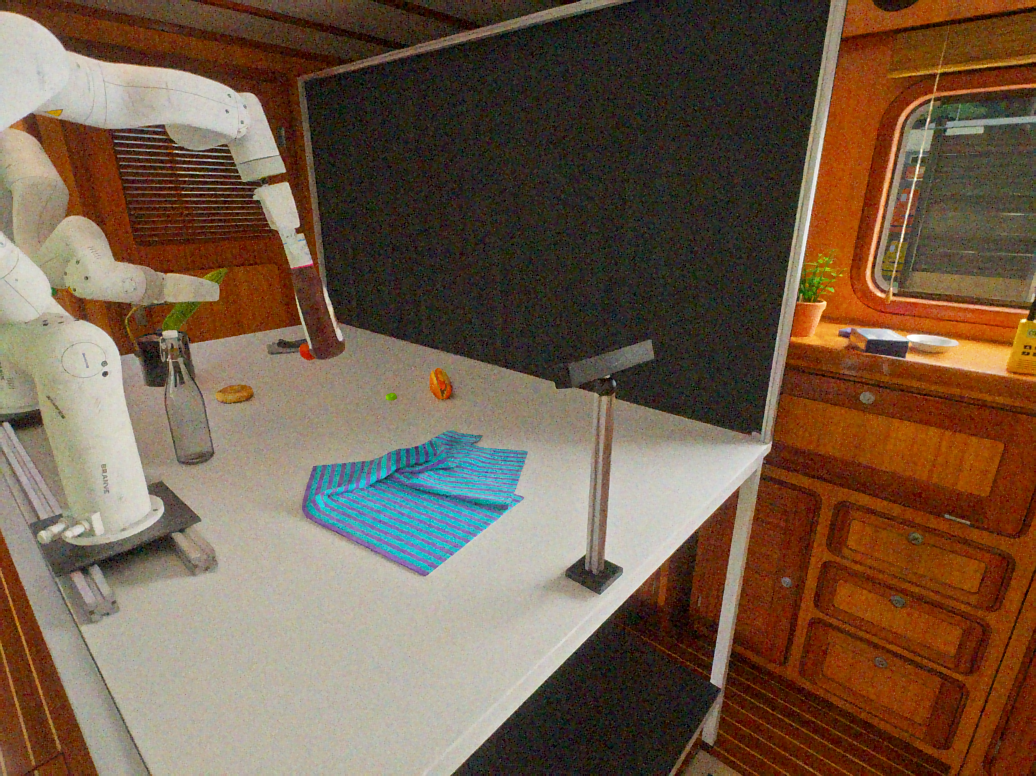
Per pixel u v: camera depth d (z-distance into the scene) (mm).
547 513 928
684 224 1229
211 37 2190
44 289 691
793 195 1070
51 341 697
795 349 1381
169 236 2249
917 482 1278
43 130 1892
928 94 1438
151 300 1080
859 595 1432
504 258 1609
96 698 586
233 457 1120
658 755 1237
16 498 966
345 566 792
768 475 1526
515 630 677
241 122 848
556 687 1407
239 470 1067
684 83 1152
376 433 1237
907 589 1357
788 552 1529
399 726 554
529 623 688
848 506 1401
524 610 710
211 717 562
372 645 653
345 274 2198
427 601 725
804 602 1544
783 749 1489
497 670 620
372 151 1901
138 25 2014
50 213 1044
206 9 1925
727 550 1656
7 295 656
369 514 918
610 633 1582
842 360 1316
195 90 785
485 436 1224
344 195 2068
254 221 2481
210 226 2363
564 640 664
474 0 1823
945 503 1251
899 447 1290
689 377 1311
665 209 1247
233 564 795
